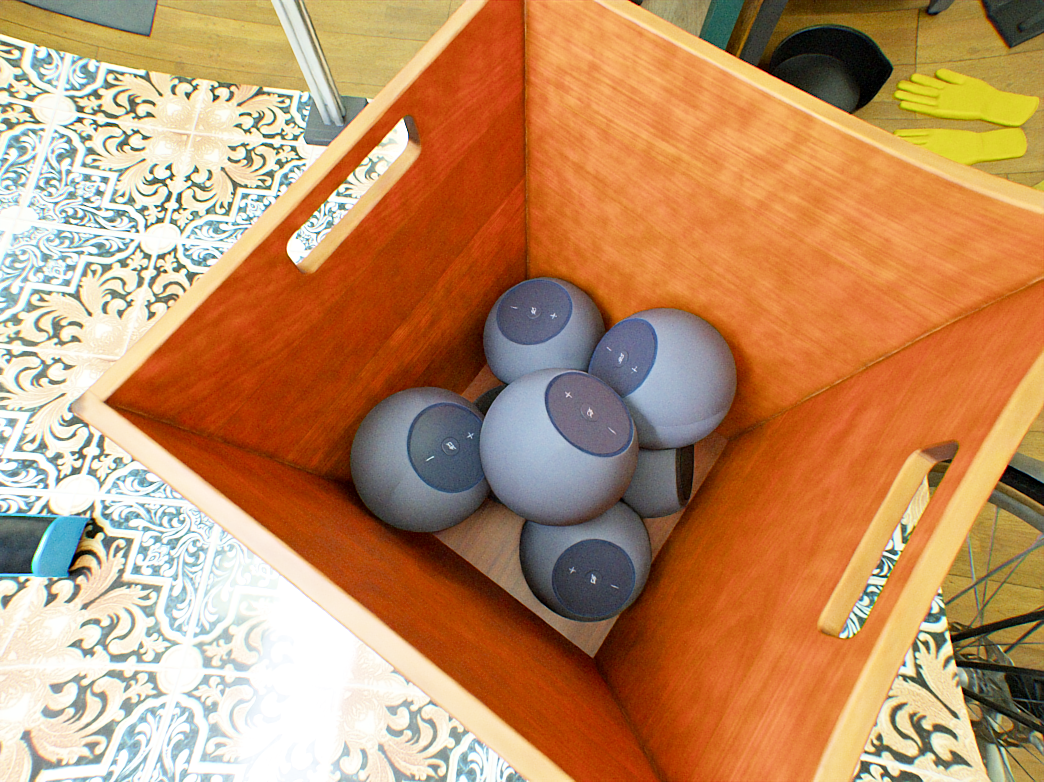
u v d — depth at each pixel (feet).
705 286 1.296
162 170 2.140
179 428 0.881
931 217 0.895
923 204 0.887
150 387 0.803
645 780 0.825
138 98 2.226
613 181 1.218
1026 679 3.036
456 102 1.013
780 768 0.682
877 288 1.042
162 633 1.692
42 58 2.258
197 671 1.663
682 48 0.917
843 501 0.931
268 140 2.178
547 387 1.133
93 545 1.764
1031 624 4.469
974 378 0.843
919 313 1.033
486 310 1.603
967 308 0.977
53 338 1.954
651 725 1.028
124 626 1.699
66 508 1.796
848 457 1.013
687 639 1.118
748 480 1.383
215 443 0.944
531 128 1.244
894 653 0.667
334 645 1.679
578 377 1.186
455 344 1.554
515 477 1.111
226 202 2.103
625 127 1.095
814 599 0.828
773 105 0.901
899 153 0.855
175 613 1.707
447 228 1.206
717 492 1.534
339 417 1.260
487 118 1.116
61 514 1.791
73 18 6.079
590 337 1.476
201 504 0.717
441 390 1.317
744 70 0.900
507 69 1.086
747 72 0.899
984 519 4.672
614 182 1.218
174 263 2.033
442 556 1.427
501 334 1.477
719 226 1.142
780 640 0.838
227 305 0.834
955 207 0.867
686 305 1.385
